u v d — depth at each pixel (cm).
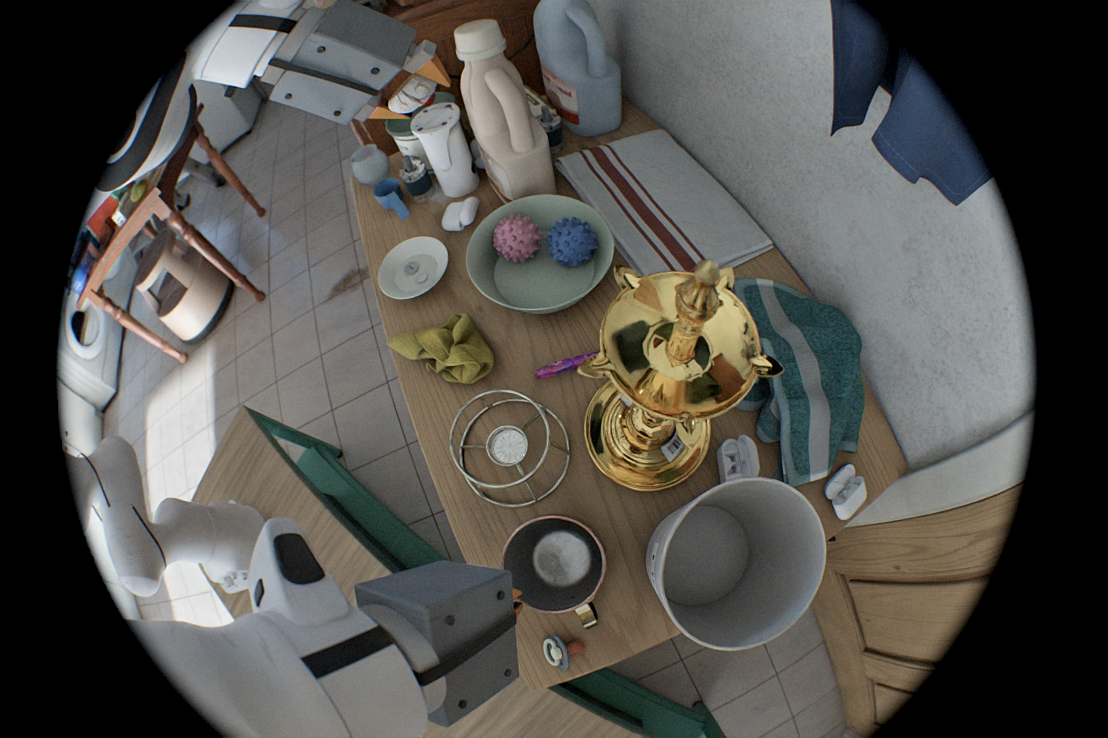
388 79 23.0
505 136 48.3
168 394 132.8
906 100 12.0
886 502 44.2
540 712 49.5
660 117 62.9
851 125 21.9
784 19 25.5
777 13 25.6
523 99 41.7
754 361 24.2
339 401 119.2
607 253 49.5
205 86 144.5
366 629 14.7
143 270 105.3
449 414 49.1
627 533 42.1
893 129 14.4
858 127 27.5
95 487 26.2
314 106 24.0
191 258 128.2
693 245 52.7
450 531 102.2
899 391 38.6
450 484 46.2
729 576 38.5
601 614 39.2
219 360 133.2
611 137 63.0
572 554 41.9
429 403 49.9
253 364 129.4
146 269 104.7
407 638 16.5
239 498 67.5
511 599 23.8
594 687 71.6
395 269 57.1
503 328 52.2
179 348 140.8
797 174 41.1
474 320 53.1
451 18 52.8
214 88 152.1
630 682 72.5
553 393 48.5
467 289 54.9
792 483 38.8
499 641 21.9
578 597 37.5
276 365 127.5
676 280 26.9
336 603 15.2
